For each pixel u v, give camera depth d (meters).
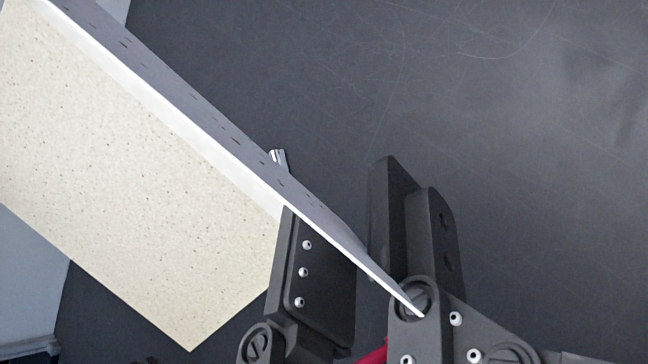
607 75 0.362
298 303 0.121
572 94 0.376
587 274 0.364
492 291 0.406
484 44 0.420
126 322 0.730
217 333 0.607
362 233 0.485
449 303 0.097
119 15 0.758
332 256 0.145
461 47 0.432
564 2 0.382
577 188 0.371
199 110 0.106
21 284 0.791
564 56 0.381
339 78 0.511
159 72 0.113
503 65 0.409
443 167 0.437
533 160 0.391
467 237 0.421
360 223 0.487
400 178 0.129
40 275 0.812
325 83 0.522
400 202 0.123
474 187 0.419
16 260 0.770
